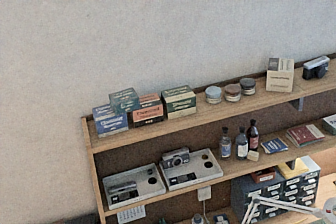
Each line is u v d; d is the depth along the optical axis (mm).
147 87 1630
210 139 1832
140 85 1616
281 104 1856
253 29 1645
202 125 1781
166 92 1574
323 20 1724
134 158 1759
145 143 1738
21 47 1410
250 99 1602
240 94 1644
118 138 1477
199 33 1583
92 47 1484
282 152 1786
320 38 1764
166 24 1525
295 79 1697
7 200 1691
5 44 1389
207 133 1811
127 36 1503
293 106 1702
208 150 1840
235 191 1957
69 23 1419
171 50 1583
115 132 1504
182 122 1518
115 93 1510
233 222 1985
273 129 1915
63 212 1806
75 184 1753
